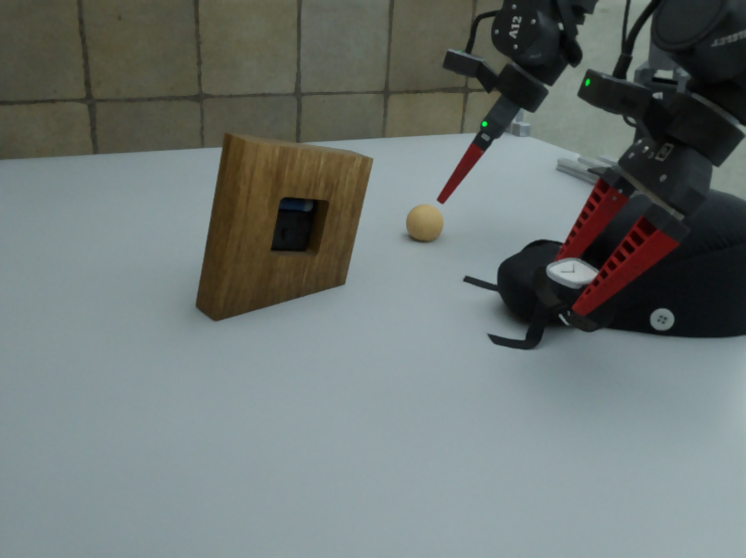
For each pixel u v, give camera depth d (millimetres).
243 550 426
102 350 632
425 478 495
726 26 466
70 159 1203
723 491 499
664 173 535
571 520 464
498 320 727
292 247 743
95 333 659
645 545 447
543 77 809
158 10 1195
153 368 609
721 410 594
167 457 502
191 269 805
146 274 787
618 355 672
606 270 551
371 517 457
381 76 1421
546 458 523
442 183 1184
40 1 1116
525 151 1431
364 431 542
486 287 799
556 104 1972
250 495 470
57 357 617
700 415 585
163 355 629
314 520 452
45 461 491
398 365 634
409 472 500
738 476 515
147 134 1266
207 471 490
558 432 553
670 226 508
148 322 684
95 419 538
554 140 2019
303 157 692
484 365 642
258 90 1323
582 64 1958
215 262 689
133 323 681
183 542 430
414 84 1460
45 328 663
